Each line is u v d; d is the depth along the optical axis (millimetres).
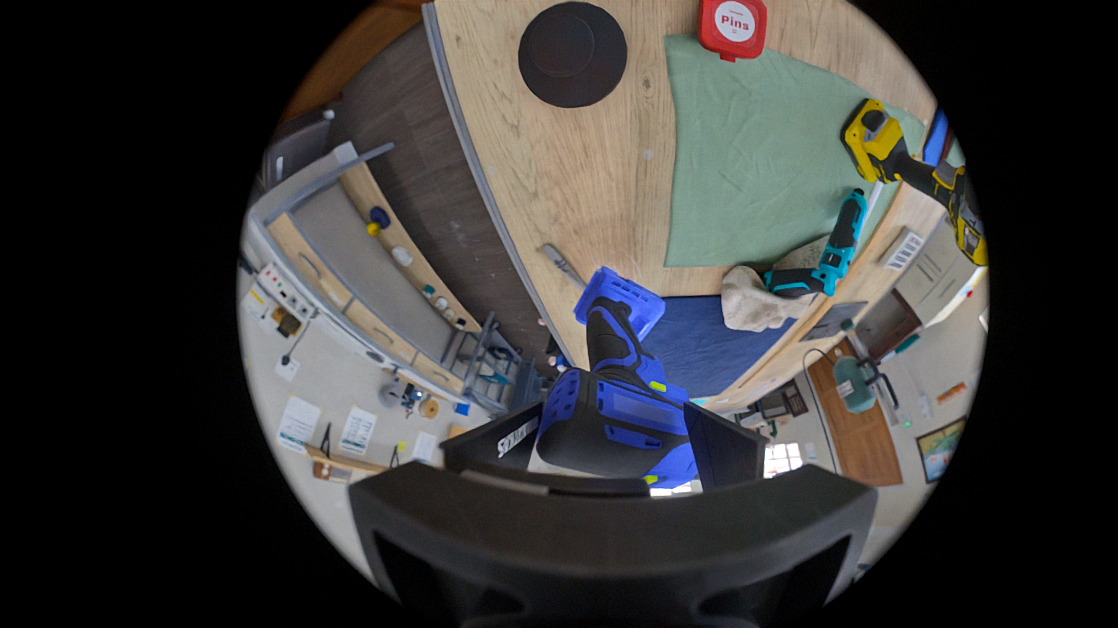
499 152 206
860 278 330
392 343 829
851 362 342
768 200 238
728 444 61
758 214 256
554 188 244
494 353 2217
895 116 100
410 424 1129
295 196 297
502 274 1560
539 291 387
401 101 601
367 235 933
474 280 1613
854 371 326
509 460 68
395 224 906
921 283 648
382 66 424
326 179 425
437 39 98
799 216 249
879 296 375
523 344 2410
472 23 97
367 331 697
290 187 352
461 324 1583
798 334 492
